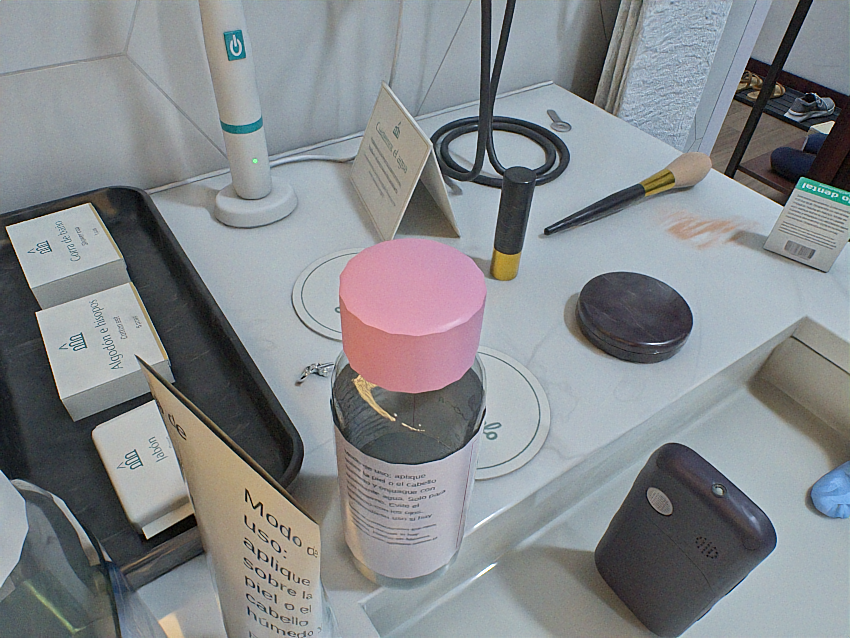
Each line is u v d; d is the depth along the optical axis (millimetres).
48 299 351
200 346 341
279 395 325
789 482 378
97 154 422
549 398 331
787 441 399
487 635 306
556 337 365
